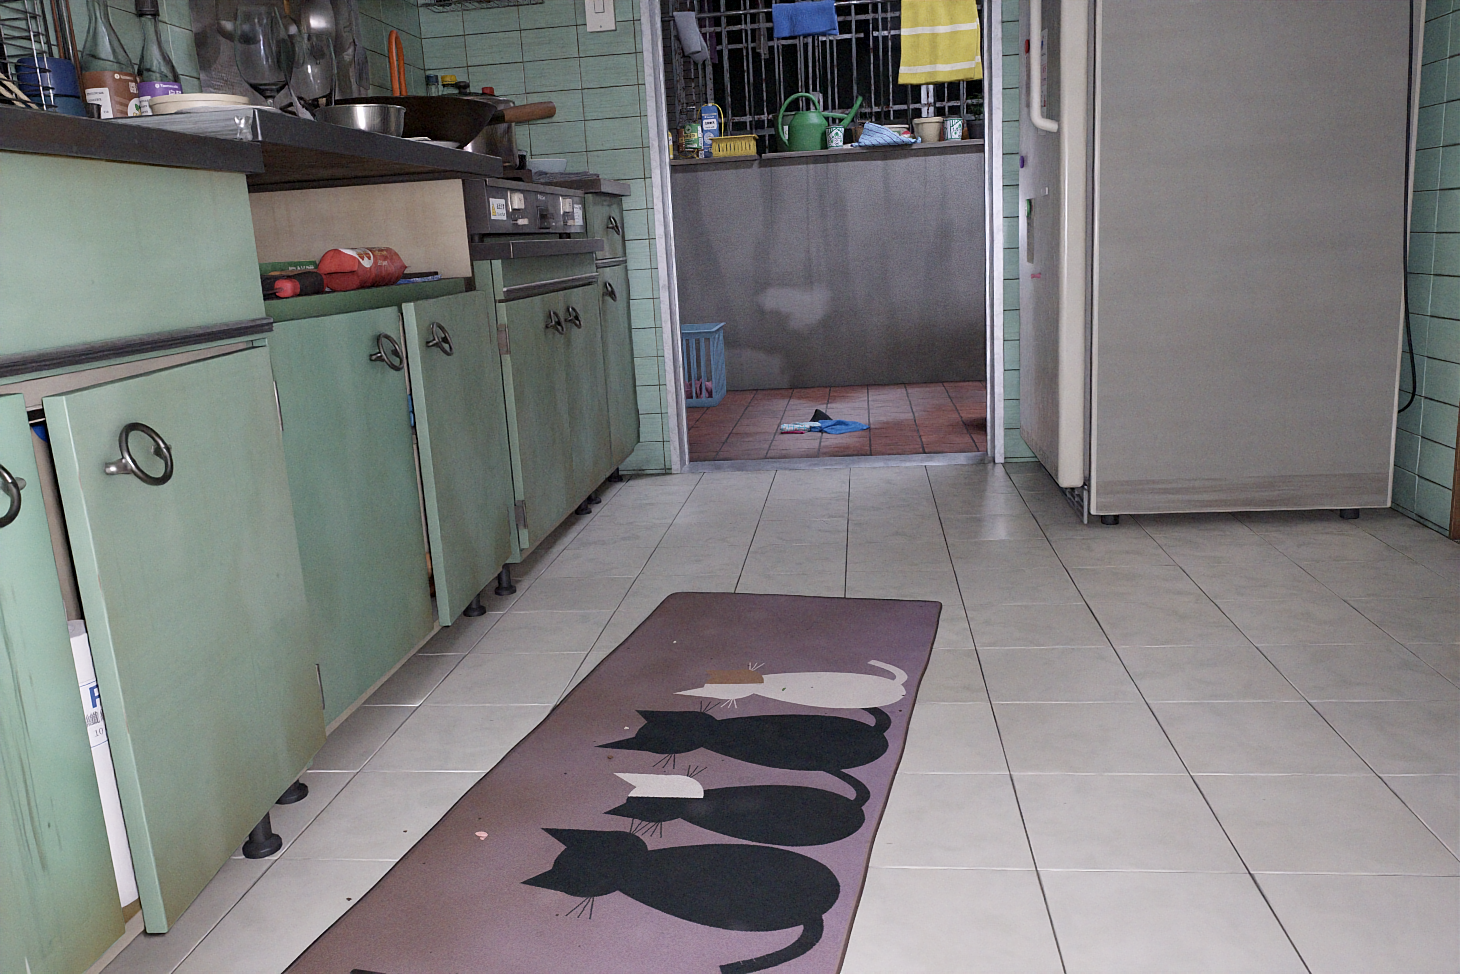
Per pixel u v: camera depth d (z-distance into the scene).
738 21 7.071
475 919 1.090
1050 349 2.372
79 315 0.887
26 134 0.809
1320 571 1.982
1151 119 2.148
